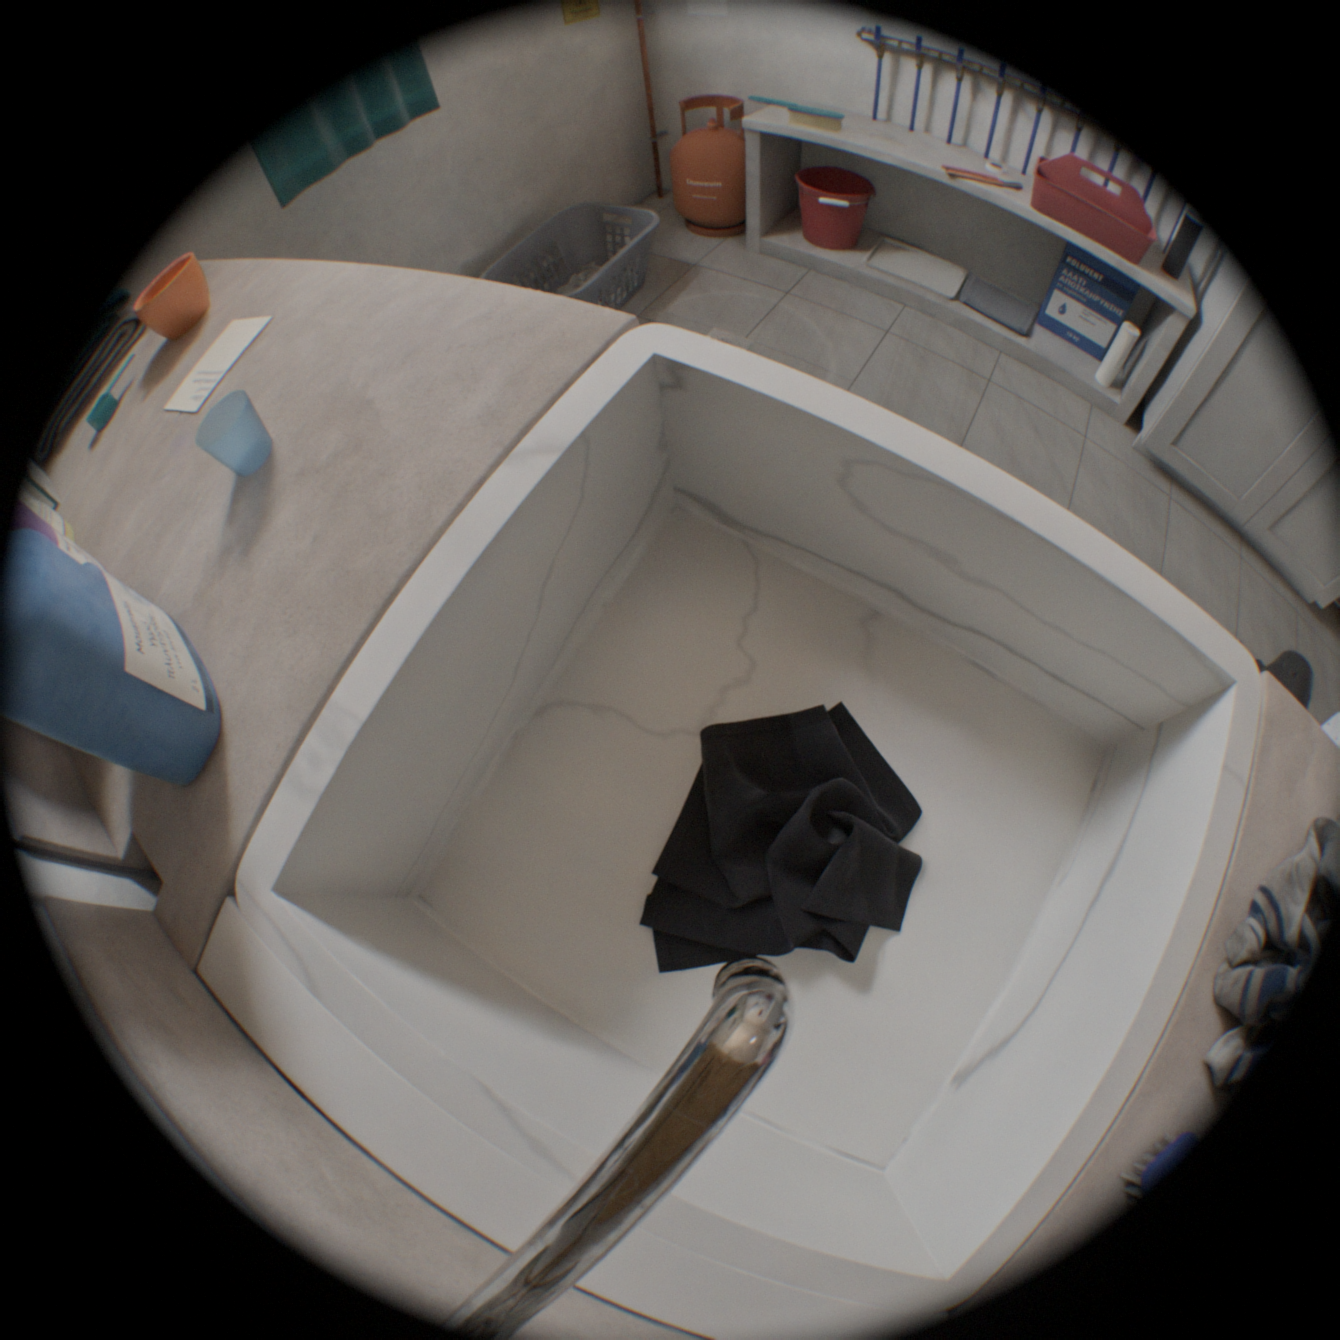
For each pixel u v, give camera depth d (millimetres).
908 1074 435
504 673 488
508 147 1265
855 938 456
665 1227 247
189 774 335
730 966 177
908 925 480
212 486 435
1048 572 390
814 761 511
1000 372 1539
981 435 1462
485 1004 395
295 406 453
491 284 480
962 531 415
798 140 1454
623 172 1734
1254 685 319
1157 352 1161
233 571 399
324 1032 291
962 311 1540
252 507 418
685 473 563
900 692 543
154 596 403
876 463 410
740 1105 125
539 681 553
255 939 310
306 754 348
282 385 468
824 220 1531
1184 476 1311
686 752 539
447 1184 258
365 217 1071
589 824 524
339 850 380
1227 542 1331
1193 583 1296
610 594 588
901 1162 393
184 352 538
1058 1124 258
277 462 432
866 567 531
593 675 566
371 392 445
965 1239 238
